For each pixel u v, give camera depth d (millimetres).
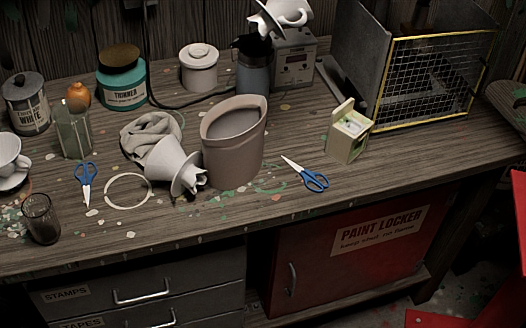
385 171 1210
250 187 1154
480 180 1397
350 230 1365
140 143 1174
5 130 1242
